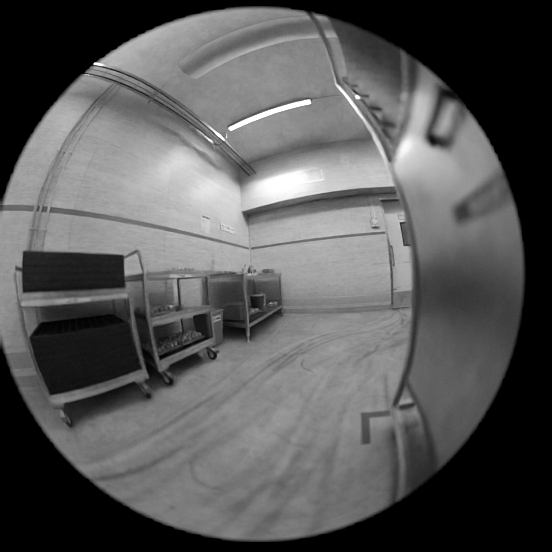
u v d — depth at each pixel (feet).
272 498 0.575
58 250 2.041
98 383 1.630
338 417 1.984
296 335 6.797
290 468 1.103
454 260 0.576
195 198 7.334
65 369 1.061
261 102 5.395
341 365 3.806
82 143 1.811
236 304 7.300
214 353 4.837
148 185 4.881
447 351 0.563
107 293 2.247
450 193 0.460
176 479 0.710
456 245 0.532
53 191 1.448
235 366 4.472
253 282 11.614
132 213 4.408
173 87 3.349
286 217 10.975
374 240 8.430
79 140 1.627
